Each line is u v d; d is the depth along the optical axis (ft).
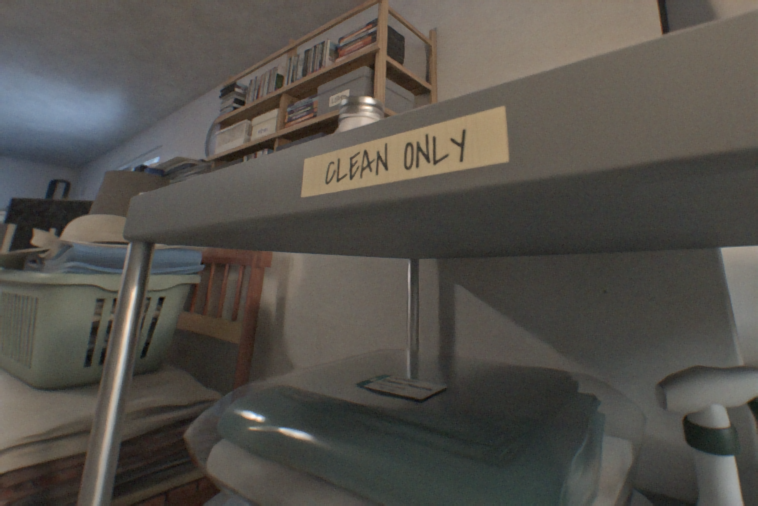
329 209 0.617
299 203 0.666
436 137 0.517
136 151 10.999
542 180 0.418
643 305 1.780
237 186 0.814
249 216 0.755
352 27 5.818
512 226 0.721
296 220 0.675
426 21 4.869
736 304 2.420
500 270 2.256
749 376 0.849
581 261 1.999
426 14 4.902
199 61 7.384
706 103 0.339
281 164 0.730
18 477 1.995
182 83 8.255
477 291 2.309
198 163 6.301
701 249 1.698
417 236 0.916
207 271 4.339
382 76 3.615
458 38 4.471
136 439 2.487
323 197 0.630
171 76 7.946
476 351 2.216
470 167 0.474
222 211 0.828
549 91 0.437
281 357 3.216
